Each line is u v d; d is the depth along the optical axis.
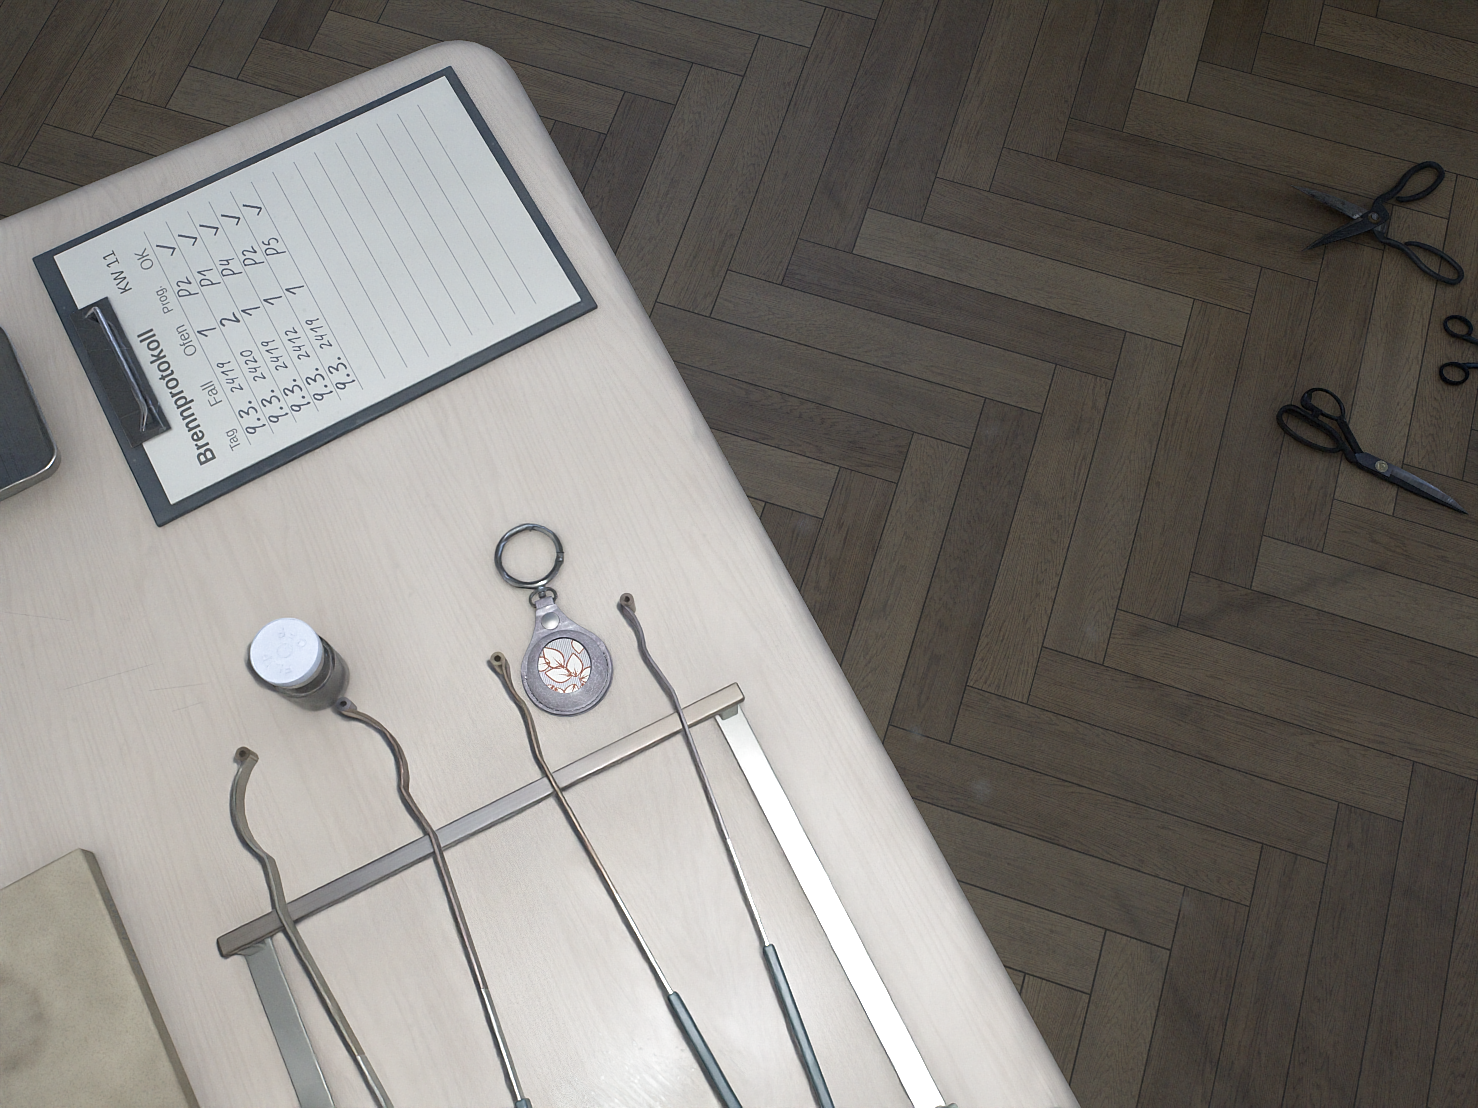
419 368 0.669
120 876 0.597
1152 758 1.570
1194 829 1.544
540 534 0.647
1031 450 1.692
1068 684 1.598
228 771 0.611
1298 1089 1.457
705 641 0.630
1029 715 1.586
